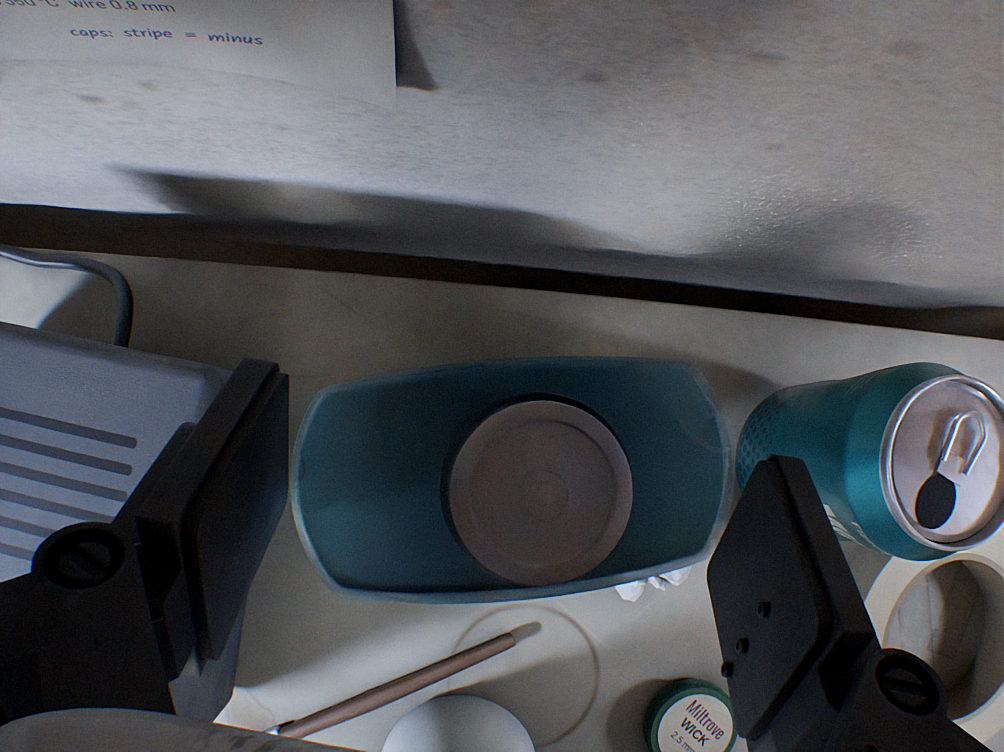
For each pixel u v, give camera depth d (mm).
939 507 204
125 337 254
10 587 73
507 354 303
